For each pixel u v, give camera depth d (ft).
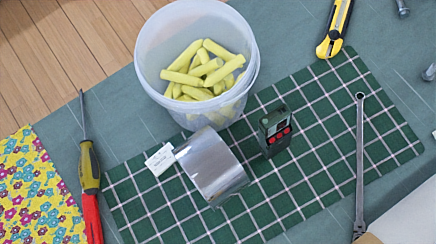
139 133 3.131
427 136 3.022
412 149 2.991
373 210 2.878
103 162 3.074
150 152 3.074
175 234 2.883
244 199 2.936
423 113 3.077
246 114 3.131
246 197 2.940
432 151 2.986
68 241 2.904
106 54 6.690
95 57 6.682
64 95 6.501
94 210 2.883
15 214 2.980
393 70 3.194
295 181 2.959
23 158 3.107
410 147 2.996
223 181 2.617
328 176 2.959
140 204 2.959
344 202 2.904
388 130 3.042
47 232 2.930
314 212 2.886
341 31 3.253
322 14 3.373
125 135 3.131
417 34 3.278
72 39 6.805
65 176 3.054
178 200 2.955
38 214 2.972
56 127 3.177
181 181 2.996
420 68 3.188
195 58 3.114
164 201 2.958
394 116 3.073
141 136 3.123
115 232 2.913
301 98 3.150
